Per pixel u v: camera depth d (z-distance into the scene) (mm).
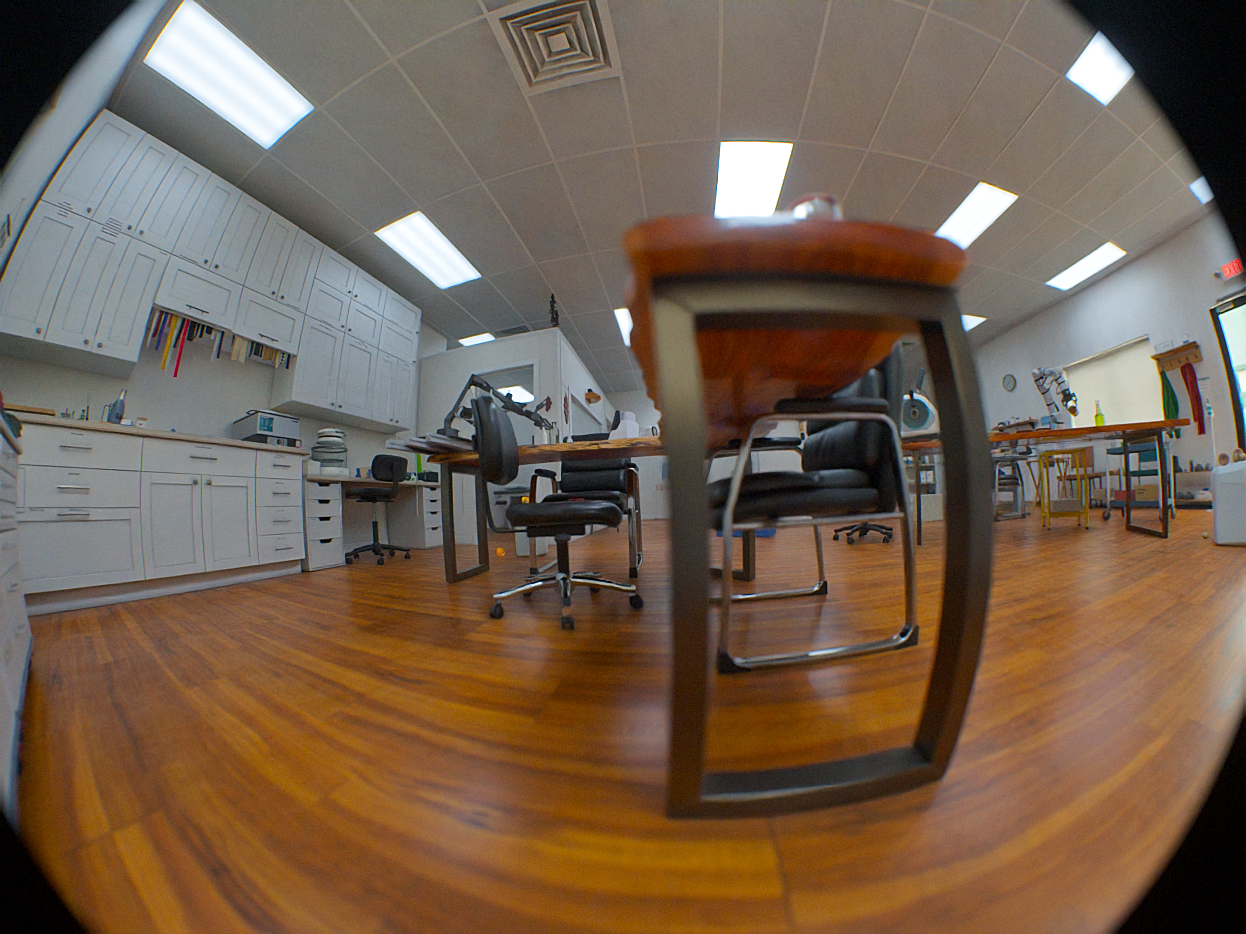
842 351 540
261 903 108
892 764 304
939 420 336
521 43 946
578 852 301
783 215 285
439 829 316
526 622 1250
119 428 723
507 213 2443
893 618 897
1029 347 2828
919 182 1529
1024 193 1026
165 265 863
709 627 351
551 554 3013
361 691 658
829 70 914
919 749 307
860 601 1122
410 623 1185
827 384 735
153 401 1140
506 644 1033
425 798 372
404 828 304
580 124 1596
